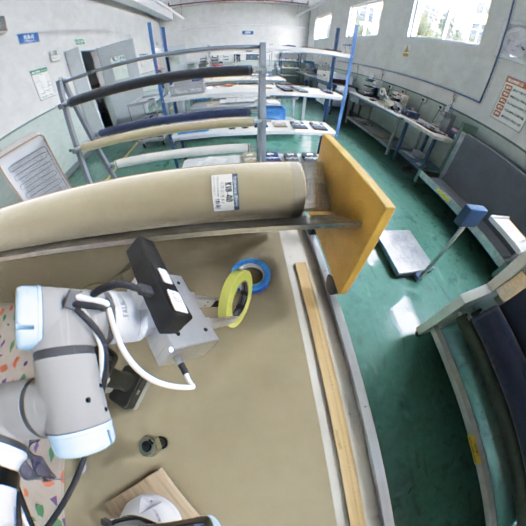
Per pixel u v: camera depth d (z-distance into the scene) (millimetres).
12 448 86
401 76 3076
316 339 536
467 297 928
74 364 139
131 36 3999
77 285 614
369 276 1709
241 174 403
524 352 653
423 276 1715
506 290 808
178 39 6305
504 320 744
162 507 250
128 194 380
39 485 229
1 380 369
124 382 371
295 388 462
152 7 3714
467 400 862
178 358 241
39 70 1685
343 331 537
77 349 148
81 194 373
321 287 643
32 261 673
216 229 383
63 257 691
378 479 309
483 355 786
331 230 554
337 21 4440
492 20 997
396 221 2185
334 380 469
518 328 712
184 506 275
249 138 3529
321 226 394
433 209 2405
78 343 151
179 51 1128
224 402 438
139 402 413
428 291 1614
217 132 2097
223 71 1214
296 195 417
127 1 2665
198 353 288
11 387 113
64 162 2744
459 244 2007
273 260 701
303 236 777
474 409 978
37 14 1125
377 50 3426
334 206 518
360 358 1290
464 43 1580
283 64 7772
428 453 861
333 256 557
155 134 1451
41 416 106
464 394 888
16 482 71
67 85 1100
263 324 565
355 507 281
